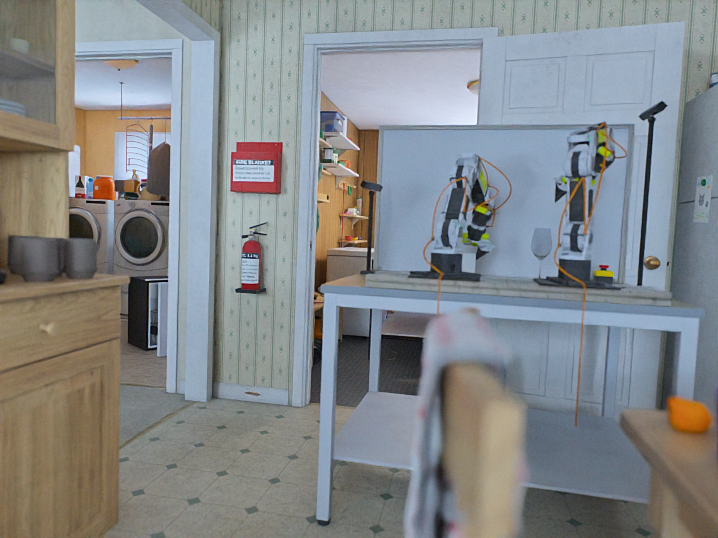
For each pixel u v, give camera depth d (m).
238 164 2.908
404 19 2.760
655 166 2.396
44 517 1.293
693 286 2.285
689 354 1.499
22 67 1.455
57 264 1.329
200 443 2.423
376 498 1.985
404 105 5.431
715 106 2.168
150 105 5.899
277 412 2.875
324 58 4.056
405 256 2.550
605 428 2.181
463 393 0.351
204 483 2.047
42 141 1.424
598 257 2.349
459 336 0.450
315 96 2.890
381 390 3.355
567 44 2.495
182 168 3.057
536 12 2.629
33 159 1.553
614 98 2.441
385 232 2.566
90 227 6.038
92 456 1.454
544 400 2.605
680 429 0.738
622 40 2.417
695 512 0.551
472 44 2.724
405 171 2.528
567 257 1.625
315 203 2.959
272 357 3.010
